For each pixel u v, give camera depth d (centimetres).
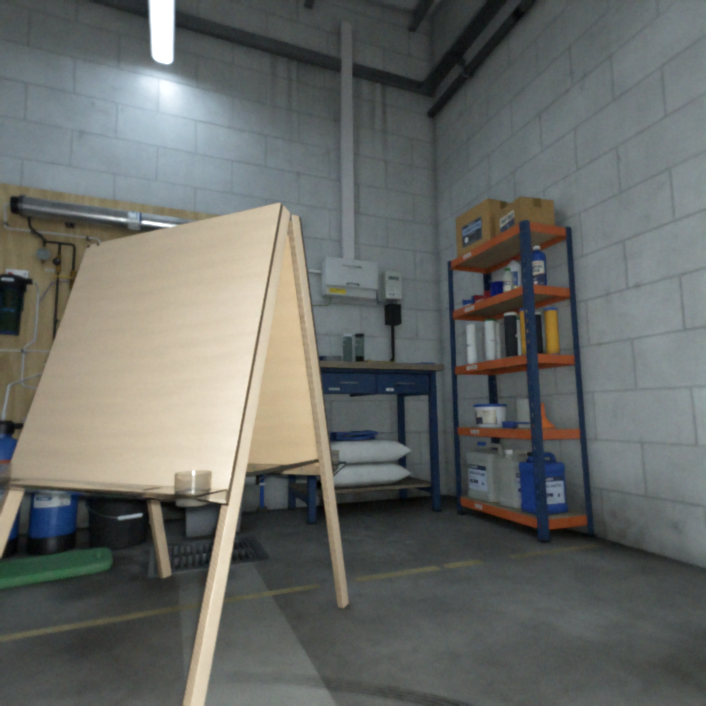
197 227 136.4
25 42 277.1
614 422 217.5
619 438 214.8
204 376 114.3
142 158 292.7
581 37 244.3
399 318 336.6
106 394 126.1
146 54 301.3
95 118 285.7
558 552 200.4
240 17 327.8
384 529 241.7
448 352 346.0
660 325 199.2
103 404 125.1
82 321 142.1
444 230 357.0
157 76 302.2
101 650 122.7
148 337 127.7
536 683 104.9
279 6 339.8
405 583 165.2
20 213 255.6
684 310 190.5
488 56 315.3
